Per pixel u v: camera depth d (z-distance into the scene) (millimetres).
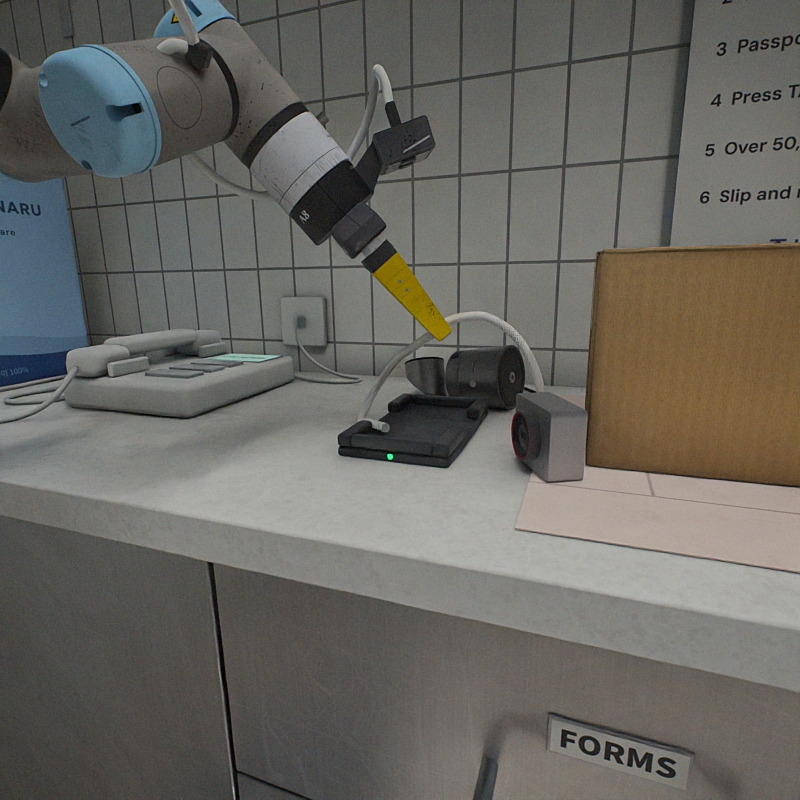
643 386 333
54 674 424
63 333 748
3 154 324
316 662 316
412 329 680
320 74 647
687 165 529
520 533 270
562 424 321
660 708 244
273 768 353
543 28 550
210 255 767
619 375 337
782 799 233
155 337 604
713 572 232
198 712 368
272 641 325
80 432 466
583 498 308
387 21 605
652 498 306
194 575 337
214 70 312
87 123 269
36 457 401
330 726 324
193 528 300
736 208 522
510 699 272
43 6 773
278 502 313
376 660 299
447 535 270
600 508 295
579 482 332
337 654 308
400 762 310
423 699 293
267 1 650
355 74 632
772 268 296
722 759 239
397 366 699
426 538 267
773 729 227
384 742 311
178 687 370
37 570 399
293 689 328
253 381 591
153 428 474
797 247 289
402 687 296
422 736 299
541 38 553
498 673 271
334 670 312
